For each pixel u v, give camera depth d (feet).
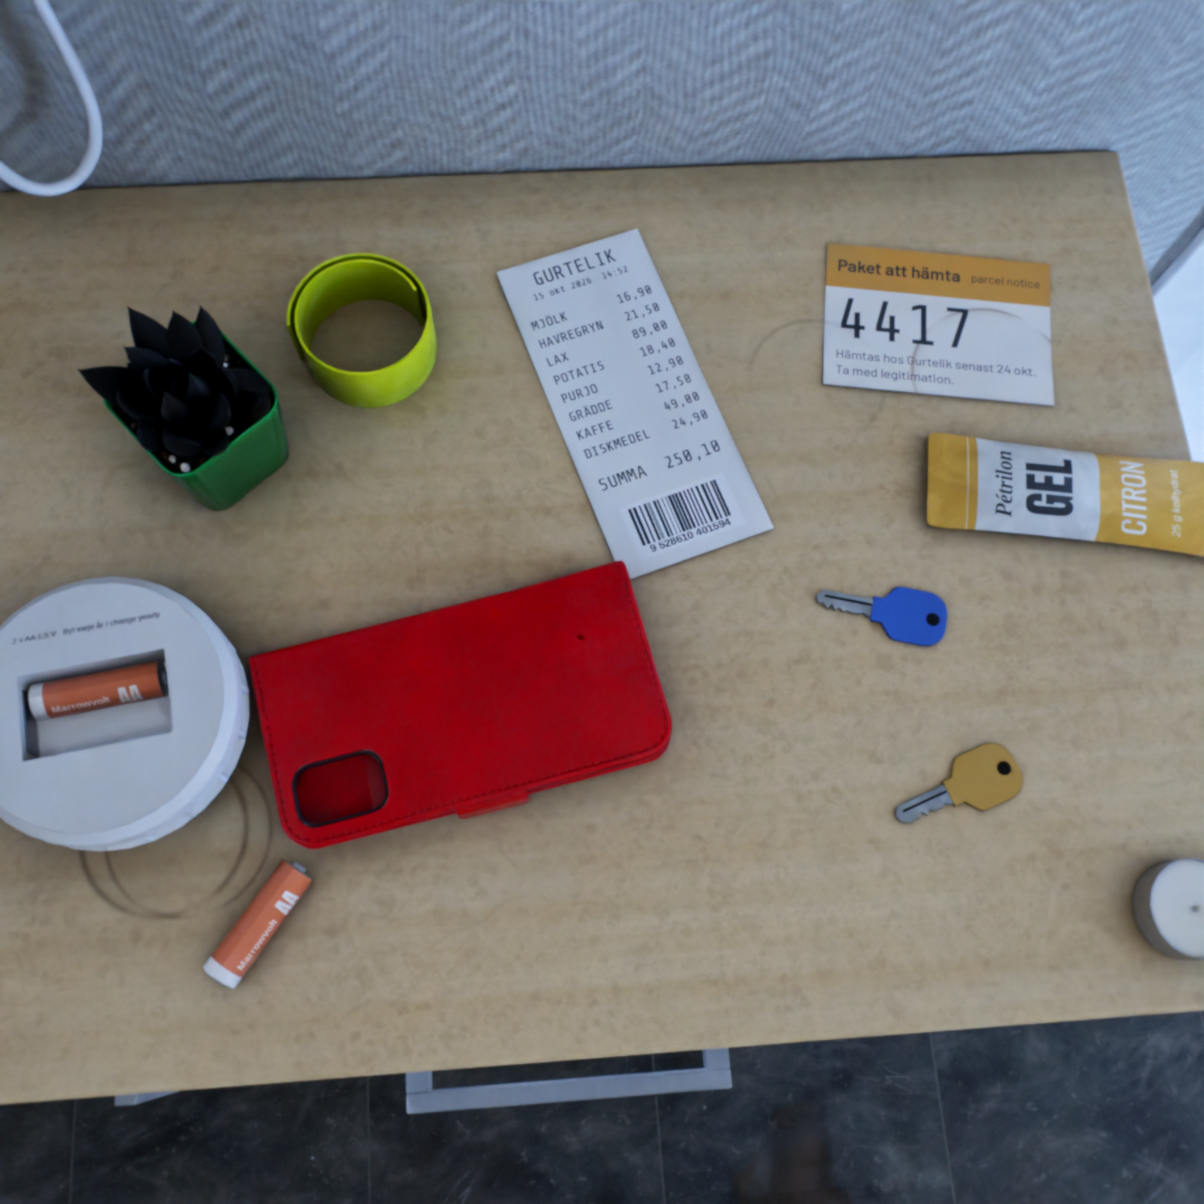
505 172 1.869
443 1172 4.100
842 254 1.829
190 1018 1.471
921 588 1.675
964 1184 4.148
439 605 1.642
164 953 1.493
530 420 1.731
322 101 1.692
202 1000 1.478
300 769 1.512
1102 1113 4.233
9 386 1.718
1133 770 1.608
